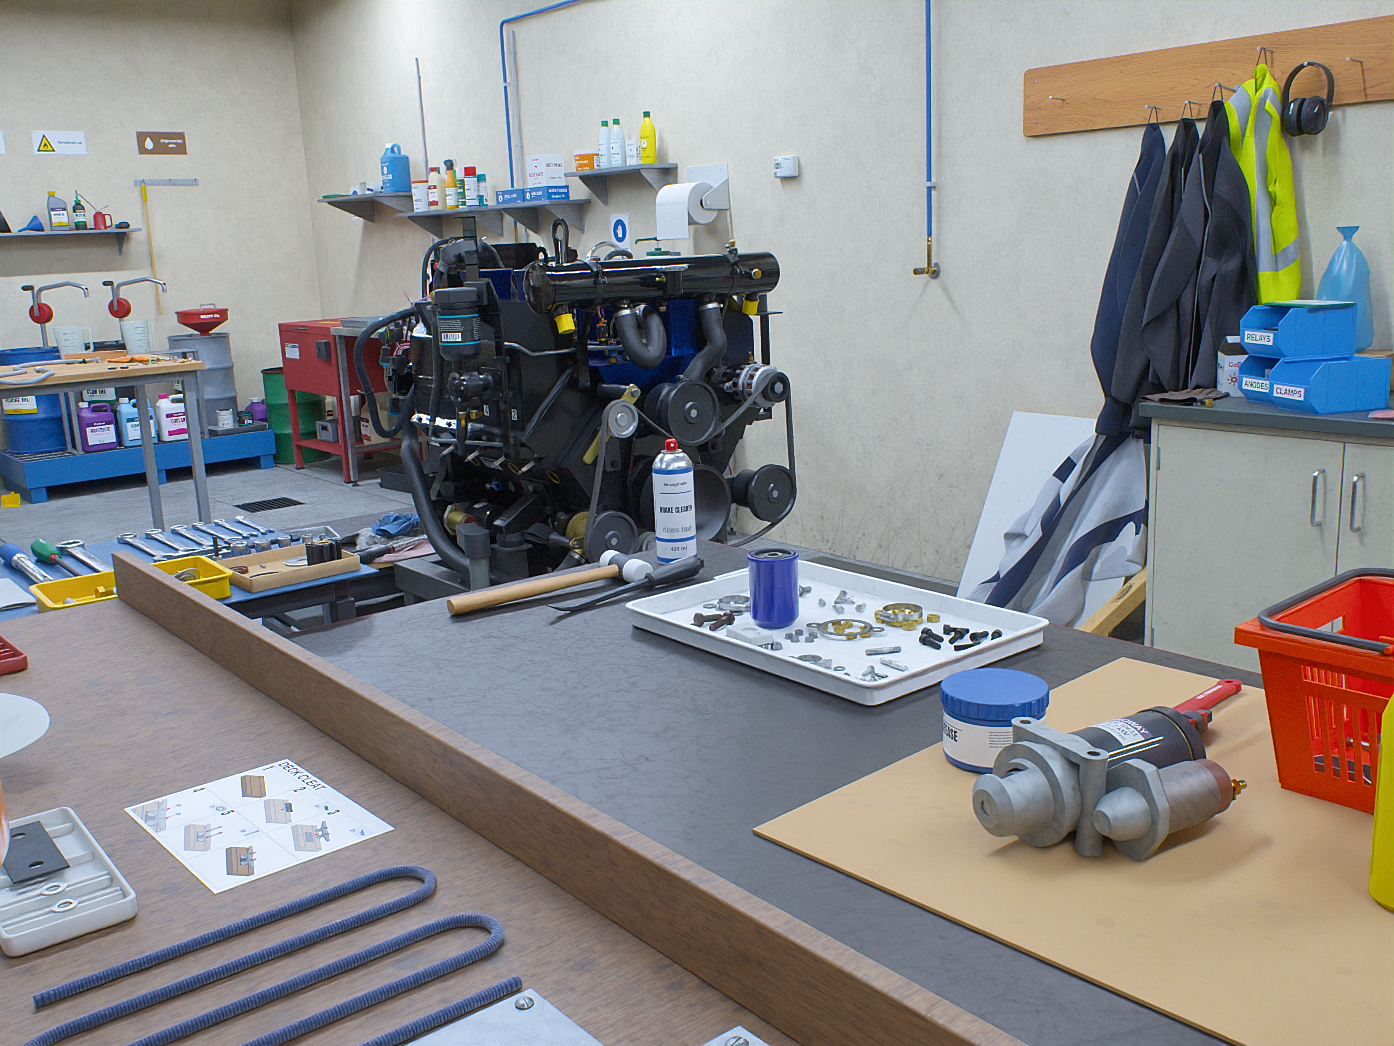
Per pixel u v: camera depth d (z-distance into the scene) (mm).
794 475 3297
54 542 6253
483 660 1655
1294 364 3202
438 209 7032
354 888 866
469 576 3239
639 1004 727
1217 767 1083
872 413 5029
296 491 7287
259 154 8507
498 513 3440
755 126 5259
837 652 1611
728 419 3148
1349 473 3047
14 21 7514
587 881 831
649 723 1416
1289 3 3538
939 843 1104
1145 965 911
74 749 1145
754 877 1069
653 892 772
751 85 5236
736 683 1529
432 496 3538
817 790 1228
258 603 1857
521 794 881
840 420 5173
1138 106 3919
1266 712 1357
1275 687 1151
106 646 1446
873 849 1099
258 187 8534
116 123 7937
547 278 2826
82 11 7729
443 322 2909
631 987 744
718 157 5467
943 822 1143
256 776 1067
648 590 1945
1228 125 3591
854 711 1424
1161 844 1084
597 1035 701
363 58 7803
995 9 4274
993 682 1269
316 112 8442
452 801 970
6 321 7715
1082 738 1104
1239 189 3566
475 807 941
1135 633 4163
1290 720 1150
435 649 1709
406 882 879
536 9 6312
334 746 1125
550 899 847
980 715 1220
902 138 4676
